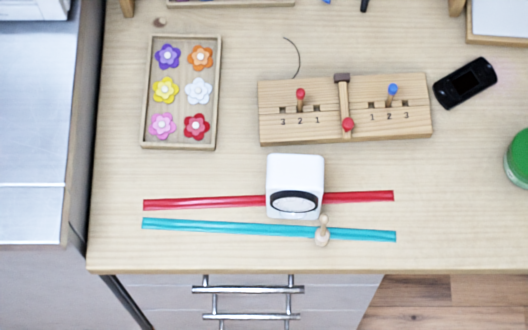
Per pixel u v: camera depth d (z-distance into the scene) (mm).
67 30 1076
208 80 1178
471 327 1837
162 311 1504
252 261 1092
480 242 1099
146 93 1160
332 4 1226
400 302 1857
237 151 1146
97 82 1197
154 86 1172
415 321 1843
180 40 1200
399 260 1091
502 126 1157
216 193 1125
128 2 1180
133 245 1100
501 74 1185
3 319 1521
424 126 1135
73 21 1081
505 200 1119
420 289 1867
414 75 1161
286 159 1009
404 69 1188
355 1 1227
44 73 1055
